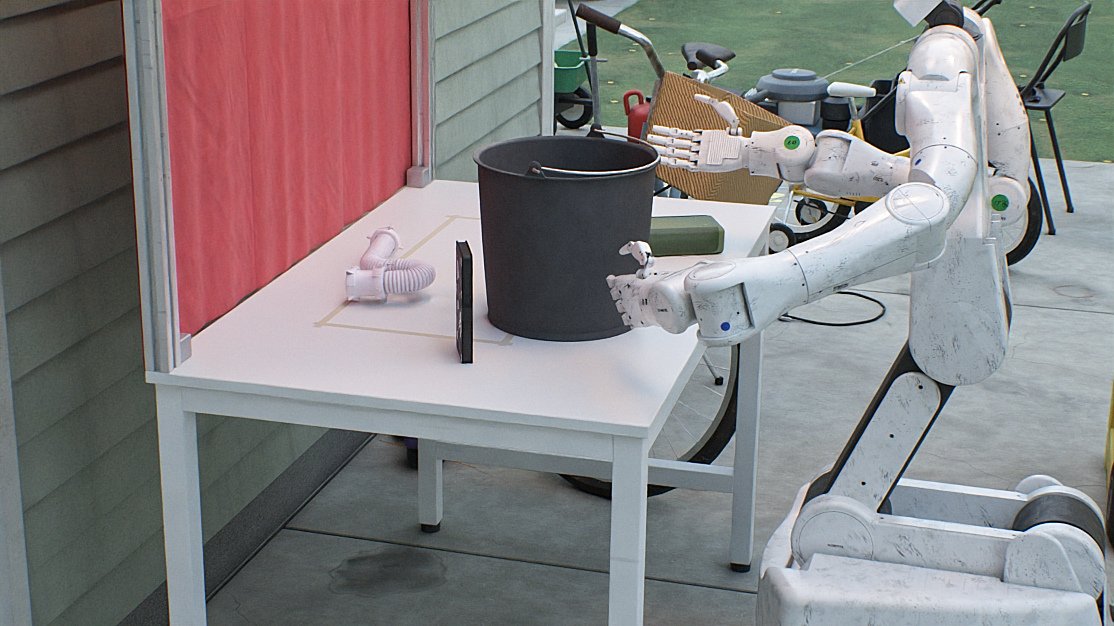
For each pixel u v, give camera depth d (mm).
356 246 3262
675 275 2437
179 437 2654
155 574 3416
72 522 3093
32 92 2854
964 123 2528
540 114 5693
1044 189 6333
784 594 2893
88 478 3144
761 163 3175
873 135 7145
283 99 3030
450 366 2659
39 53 2851
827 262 2377
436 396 2540
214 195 2807
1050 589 2901
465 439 2532
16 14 2769
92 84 3026
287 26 3028
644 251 2550
